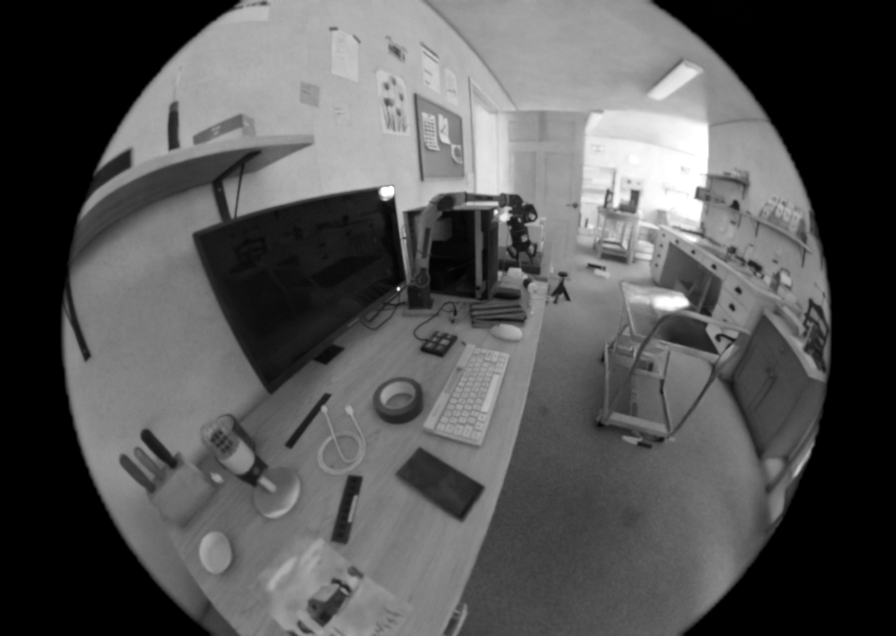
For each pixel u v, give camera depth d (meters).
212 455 0.427
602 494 0.913
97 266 0.166
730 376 1.250
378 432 0.513
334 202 0.483
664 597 0.404
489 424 0.516
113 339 0.228
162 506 0.220
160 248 0.312
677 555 0.545
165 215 0.303
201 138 0.269
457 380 0.614
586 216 5.335
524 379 0.622
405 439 0.497
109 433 0.191
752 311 0.972
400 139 0.970
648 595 0.453
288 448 0.471
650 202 4.438
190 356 0.418
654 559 0.581
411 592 0.252
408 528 0.342
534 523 0.865
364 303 0.647
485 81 1.748
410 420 0.535
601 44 0.943
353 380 0.659
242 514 0.326
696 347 0.787
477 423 0.503
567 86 1.962
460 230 1.042
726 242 1.782
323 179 0.682
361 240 0.589
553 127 2.106
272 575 0.242
